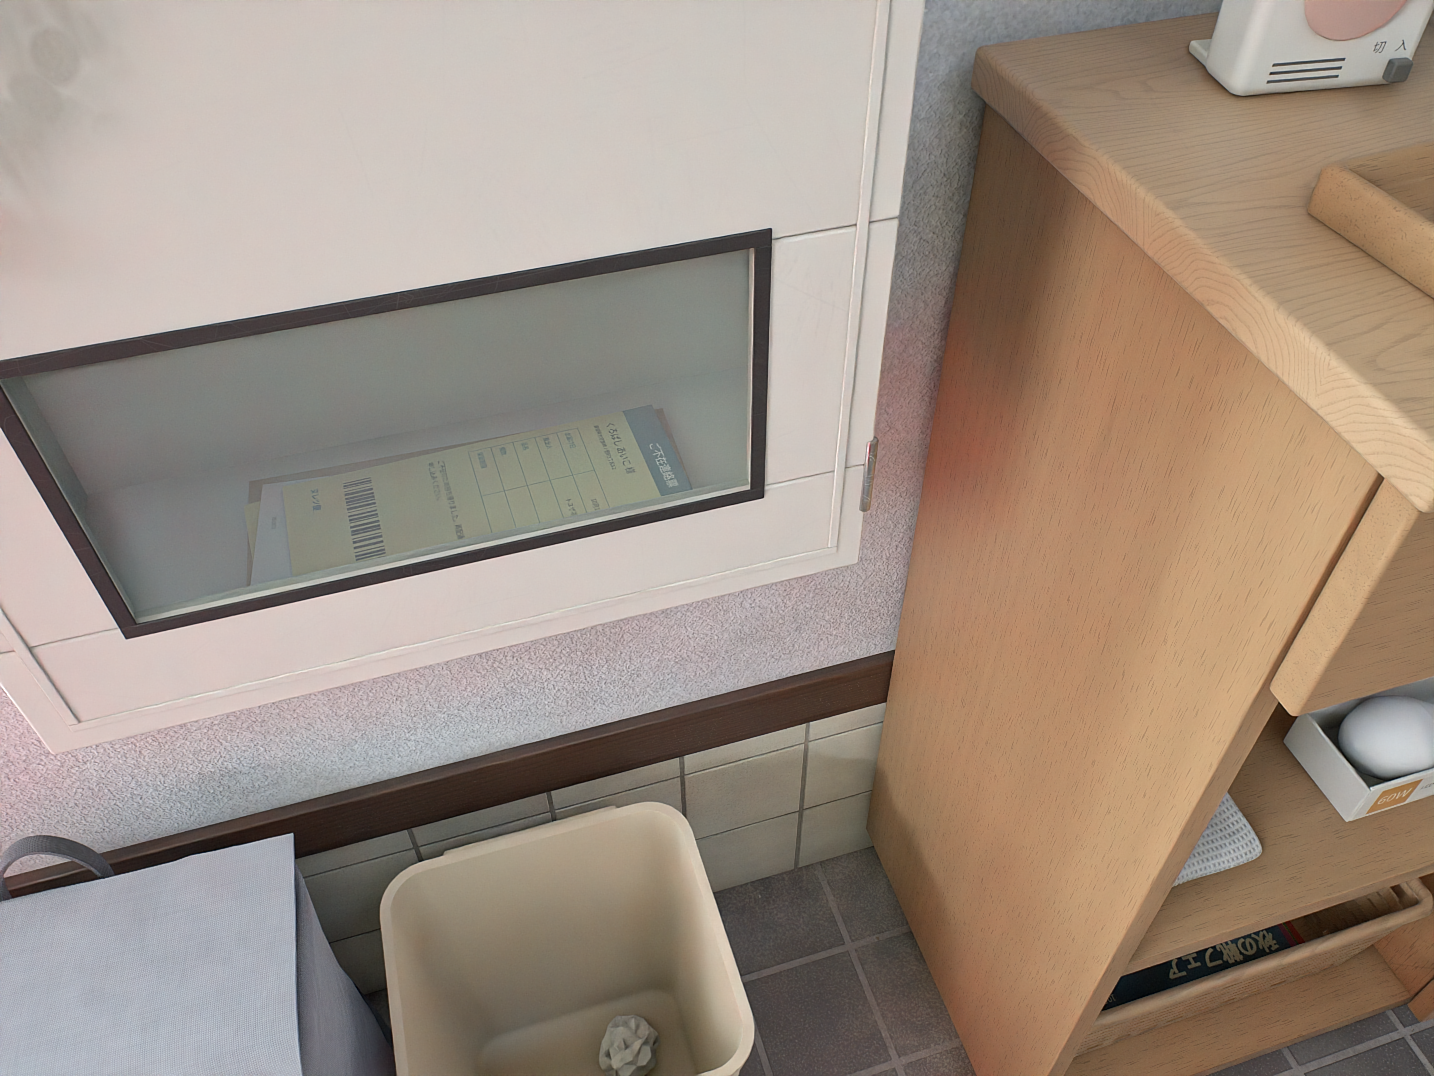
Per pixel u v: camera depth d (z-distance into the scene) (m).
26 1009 0.657
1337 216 0.454
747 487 0.531
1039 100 0.545
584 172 0.396
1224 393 0.478
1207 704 0.538
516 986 1.015
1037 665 0.701
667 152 0.400
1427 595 0.443
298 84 0.348
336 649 0.520
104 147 0.344
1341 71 0.538
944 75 0.612
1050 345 0.604
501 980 1.001
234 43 0.335
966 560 0.769
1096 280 0.550
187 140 0.350
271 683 0.521
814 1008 1.086
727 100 0.394
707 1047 0.953
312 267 0.390
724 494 0.528
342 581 0.491
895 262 0.688
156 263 0.373
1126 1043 0.985
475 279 0.411
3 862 0.708
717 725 0.950
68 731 0.506
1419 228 0.422
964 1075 1.042
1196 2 0.627
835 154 0.421
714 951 0.839
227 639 0.496
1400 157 0.460
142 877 0.723
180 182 0.358
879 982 1.103
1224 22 0.537
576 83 0.374
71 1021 0.651
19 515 0.423
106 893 0.715
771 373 0.485
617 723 0.920
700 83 0.387
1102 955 0.701
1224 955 1.028
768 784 1.052
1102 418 0.571
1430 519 0.404
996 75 0.575
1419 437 0.373
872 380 0.505
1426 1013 0.997
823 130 0.413
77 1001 0.660
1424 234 0.420
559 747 0.906
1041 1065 0.836
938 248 0.691
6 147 0.336
